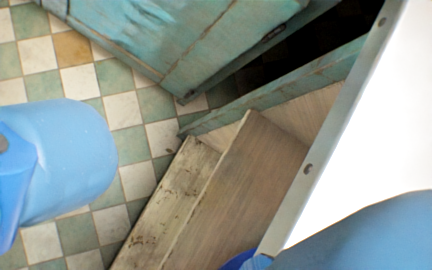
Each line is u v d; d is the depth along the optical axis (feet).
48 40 3.610
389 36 1.060
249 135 2.357
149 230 3.349
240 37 2.159
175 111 3.818
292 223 0.970
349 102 1.047
